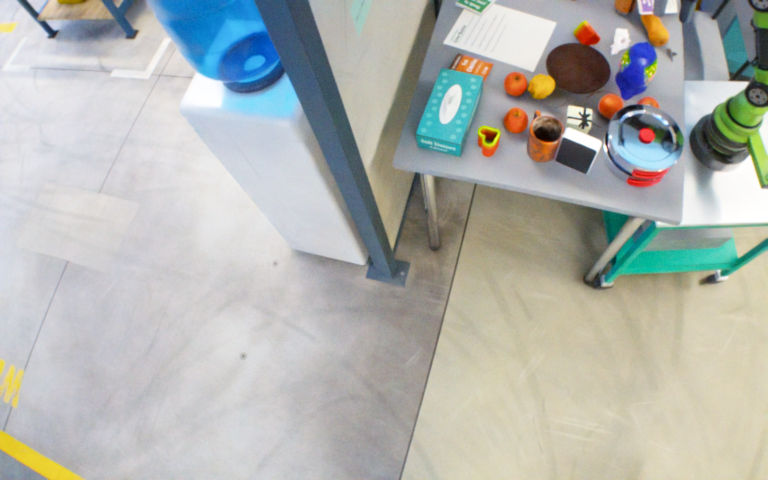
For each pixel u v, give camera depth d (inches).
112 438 73.50
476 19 55.63
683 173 45.19
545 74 51.53
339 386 71.60
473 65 52.22
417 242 77.72
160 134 93.96
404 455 66.81
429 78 53.44
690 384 63.78
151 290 81.85
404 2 51.33
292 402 71.73
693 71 61.57
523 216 76.62
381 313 74.57
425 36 64.45
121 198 89.92
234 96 43.96
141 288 82.30
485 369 69.37
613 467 61.80
